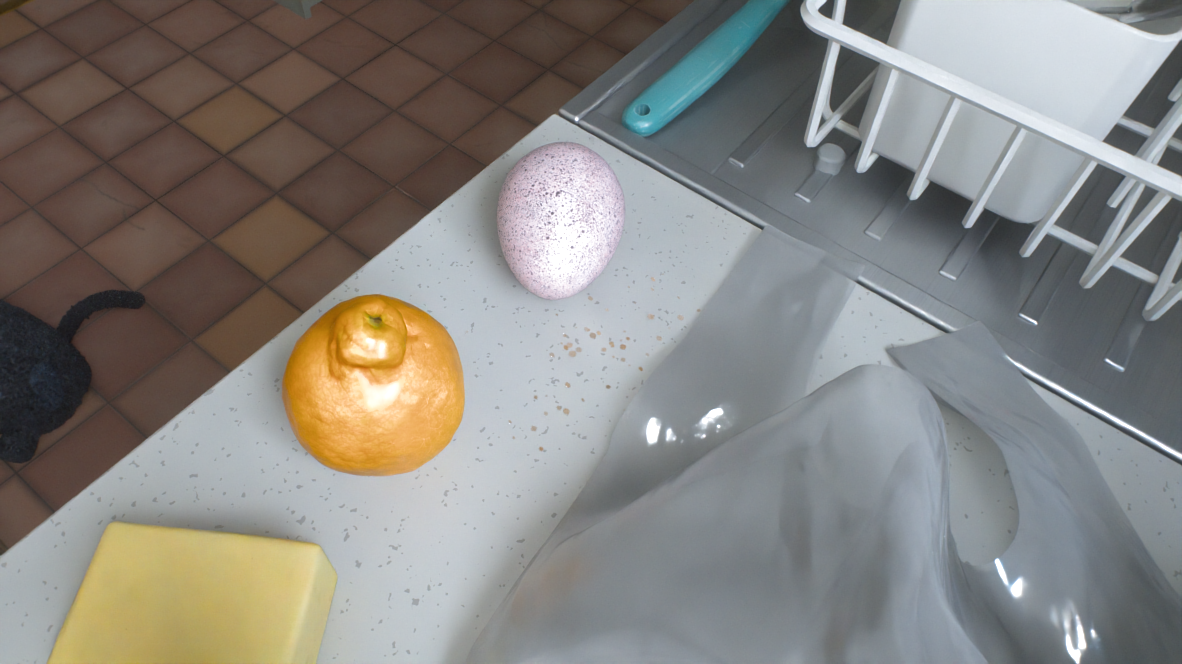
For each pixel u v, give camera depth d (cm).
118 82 183.7
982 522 34.7
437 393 31.6
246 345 145.4
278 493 34.3
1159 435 37.4
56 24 194.5
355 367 29.7
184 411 36.3
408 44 195.1
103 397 138.5
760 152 47.9
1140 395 39.3
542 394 37.4
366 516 33.8
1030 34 35.8
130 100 180.5
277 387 37.1
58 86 182.2
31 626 30.9
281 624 28.0
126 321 147.4
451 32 198.3
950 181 43.2
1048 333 41.2
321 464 35.1
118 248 156.8
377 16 200.8
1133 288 43.1
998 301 42.2
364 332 29.3
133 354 143.5
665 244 42.8
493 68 191.2
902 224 45.1
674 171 45.9
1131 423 37.7
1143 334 41.4
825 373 38.6
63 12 197.2
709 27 54.6
